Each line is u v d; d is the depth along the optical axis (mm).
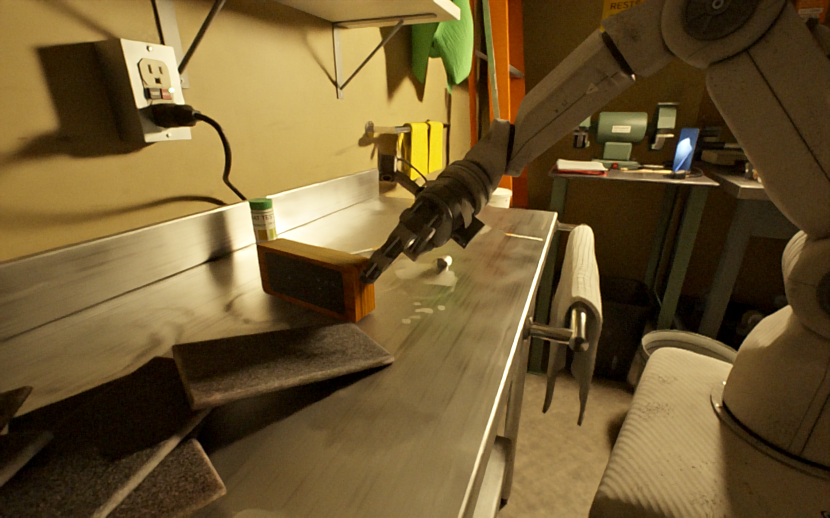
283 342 313
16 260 351
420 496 211
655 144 1379
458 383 299
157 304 418
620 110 1848
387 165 395
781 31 264
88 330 367
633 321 1506
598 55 335
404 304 422
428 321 388
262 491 213
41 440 201
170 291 448
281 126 707
